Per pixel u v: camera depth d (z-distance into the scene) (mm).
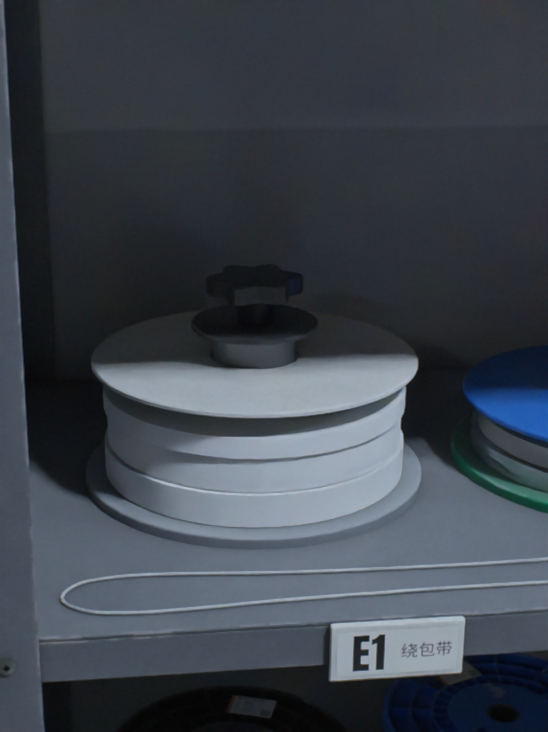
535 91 1163
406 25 1130
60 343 1182
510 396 1004
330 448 888
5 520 742
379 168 1168
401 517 929
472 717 1100
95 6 1092
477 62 1148
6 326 706
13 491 737
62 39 1097
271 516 891
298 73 1131
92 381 1185
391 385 908
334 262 1191
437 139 1166
